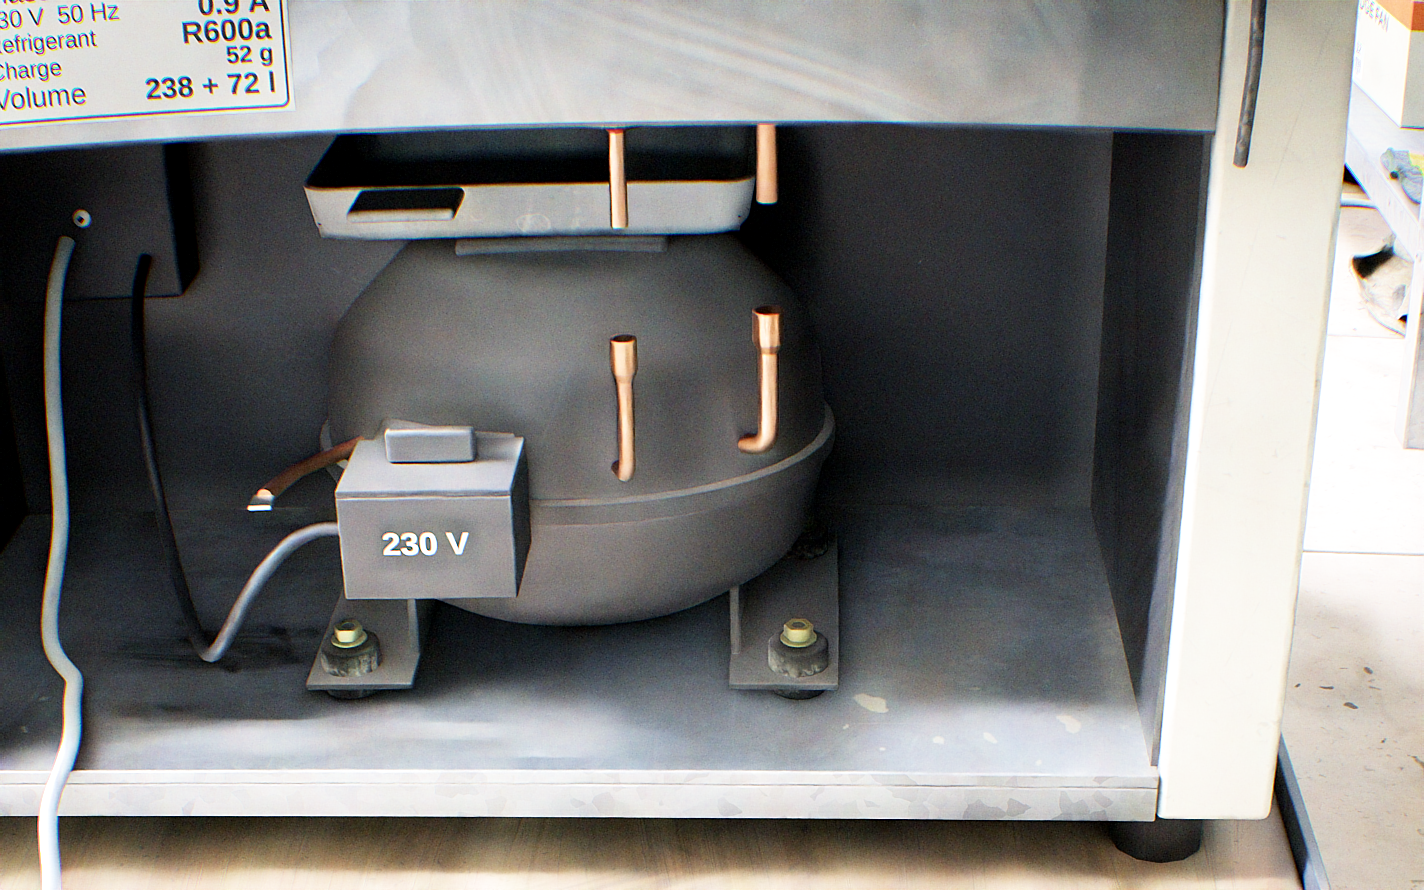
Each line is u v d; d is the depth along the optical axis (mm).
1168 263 795
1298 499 783
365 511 778
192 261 961
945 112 707
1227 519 789
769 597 943
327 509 1044
